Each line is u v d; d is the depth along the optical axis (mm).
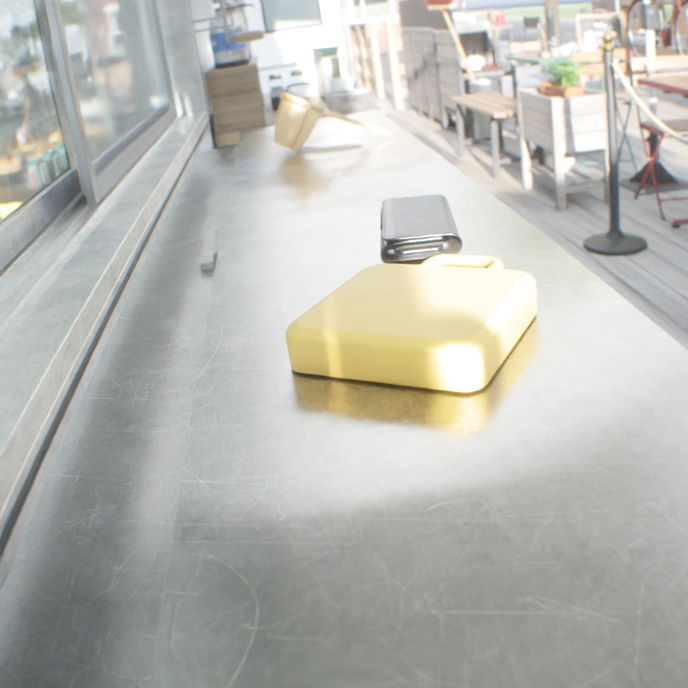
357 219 769
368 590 283
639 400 379
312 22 7712
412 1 7387
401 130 1265
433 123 7540
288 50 6660
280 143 1181
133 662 298
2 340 410
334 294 494
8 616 331
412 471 352
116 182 786
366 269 531
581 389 398
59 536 385
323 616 274
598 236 3523
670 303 2810
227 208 897
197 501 352
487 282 478
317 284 605
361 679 244
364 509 330
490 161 5521
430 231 609
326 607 278
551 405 388
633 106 7328
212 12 1608
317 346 444
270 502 344
